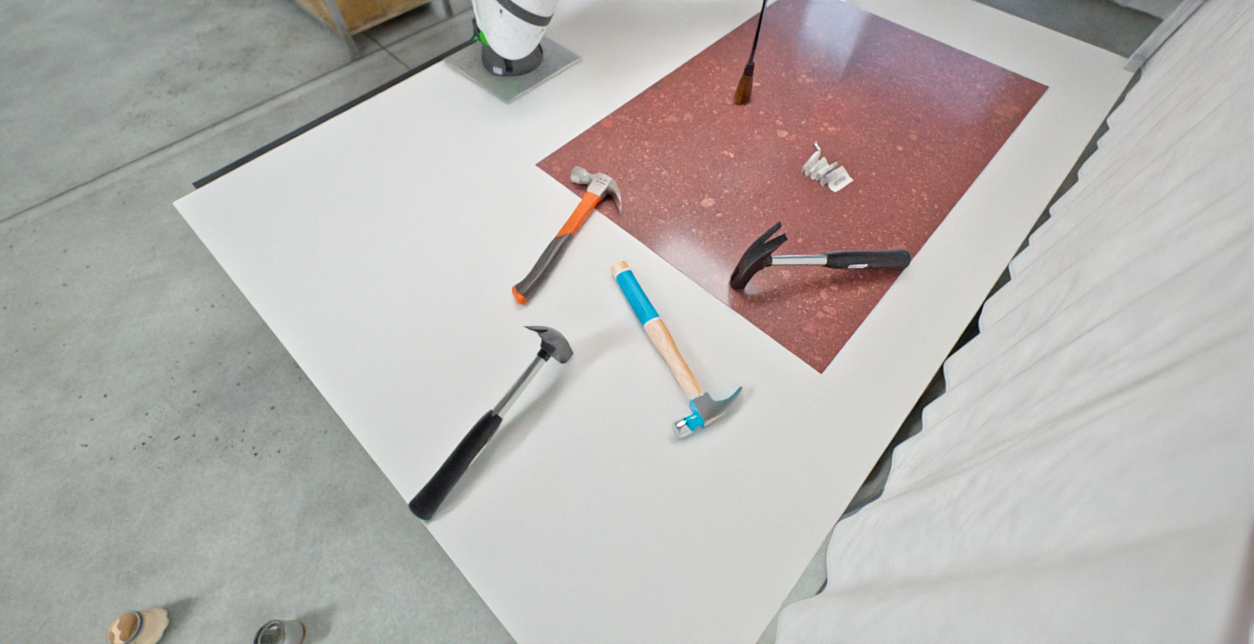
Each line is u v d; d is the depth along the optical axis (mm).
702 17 1392
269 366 1700
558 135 1136
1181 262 427
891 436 773
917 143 1120
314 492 1485
